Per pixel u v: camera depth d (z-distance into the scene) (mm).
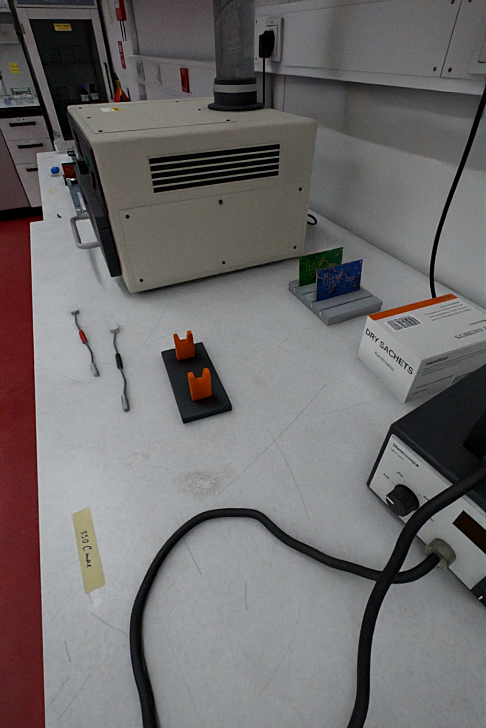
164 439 462
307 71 836
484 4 484
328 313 635
